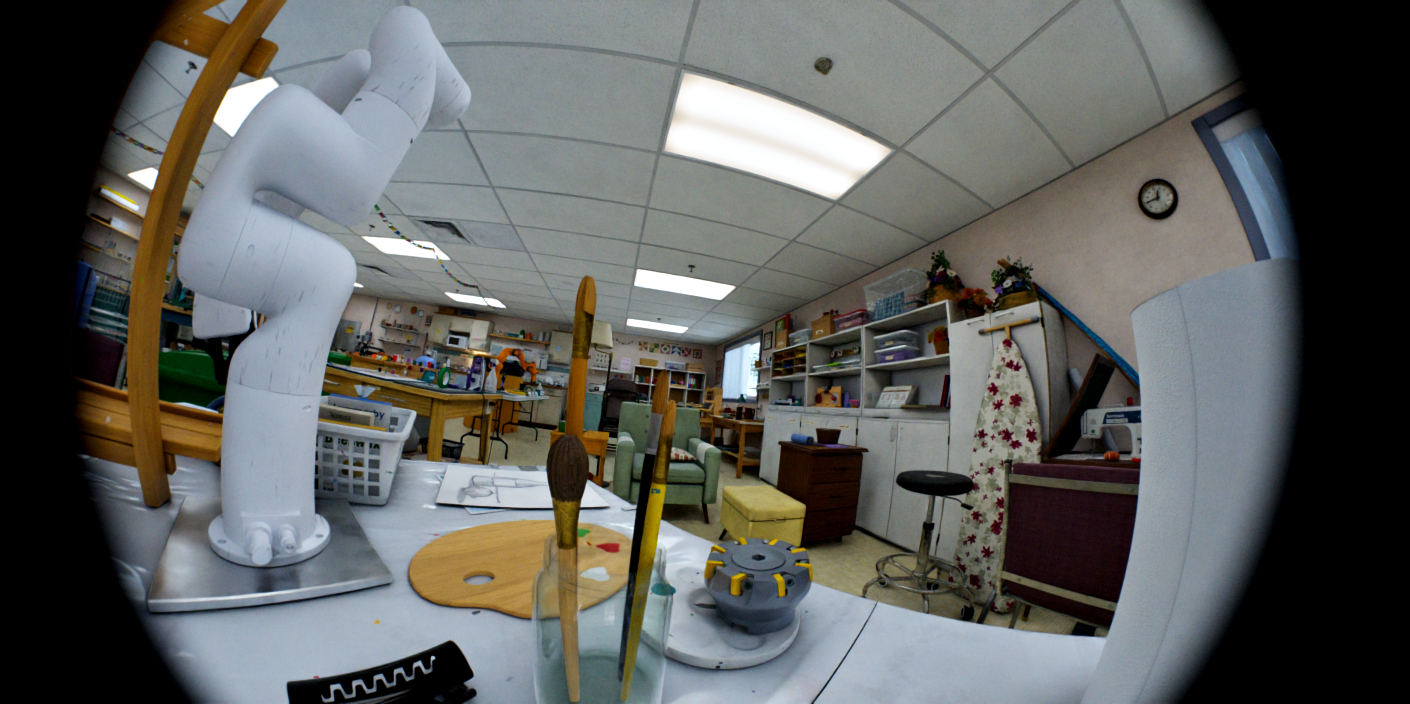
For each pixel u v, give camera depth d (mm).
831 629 218
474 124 1426
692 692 149
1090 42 409
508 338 6588
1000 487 1021
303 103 123
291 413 160
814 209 2056
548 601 230
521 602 218
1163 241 556
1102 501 322
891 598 1099
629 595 168
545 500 501
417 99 221
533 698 122
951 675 126
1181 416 51
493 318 6633
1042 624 589
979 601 875
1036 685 81
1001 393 1152
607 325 2918
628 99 1321
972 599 815
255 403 131
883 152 1416
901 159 1425
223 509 95
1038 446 902
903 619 214
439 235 2819
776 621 213
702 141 1584
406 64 194
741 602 212
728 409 4491
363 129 186
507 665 144
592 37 982
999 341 1257
